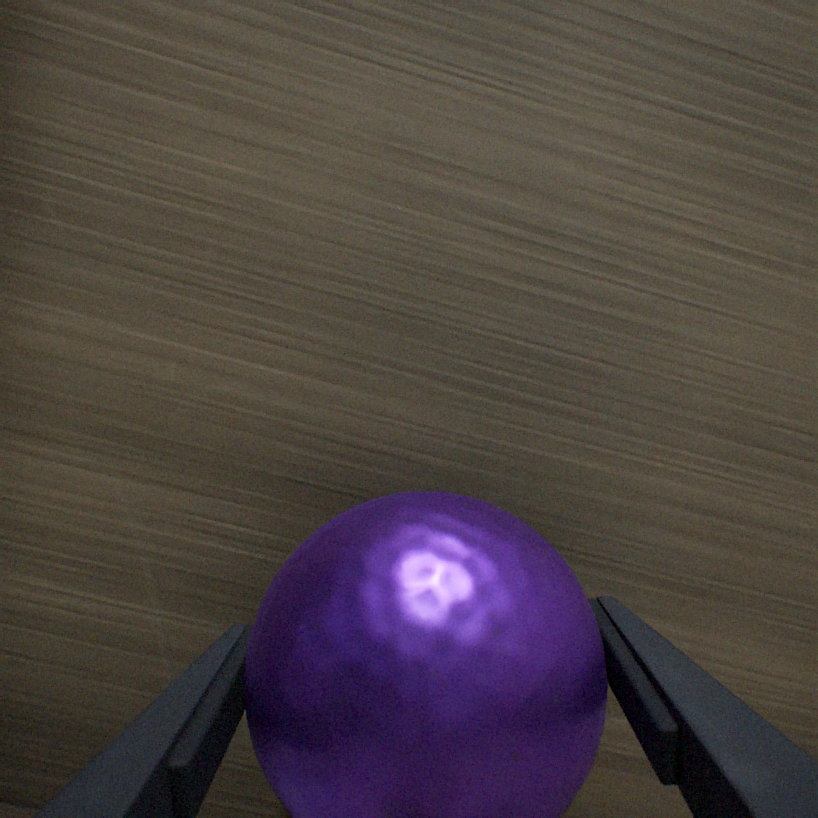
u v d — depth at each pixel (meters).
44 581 0.105
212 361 0.103
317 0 0.100
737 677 0.114
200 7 0.099
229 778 0.110
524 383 0.107
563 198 0.105
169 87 0.099
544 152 0.104
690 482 0.110
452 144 0.103
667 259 0.107
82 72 0.098
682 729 0.066
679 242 0.107
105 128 0.099
